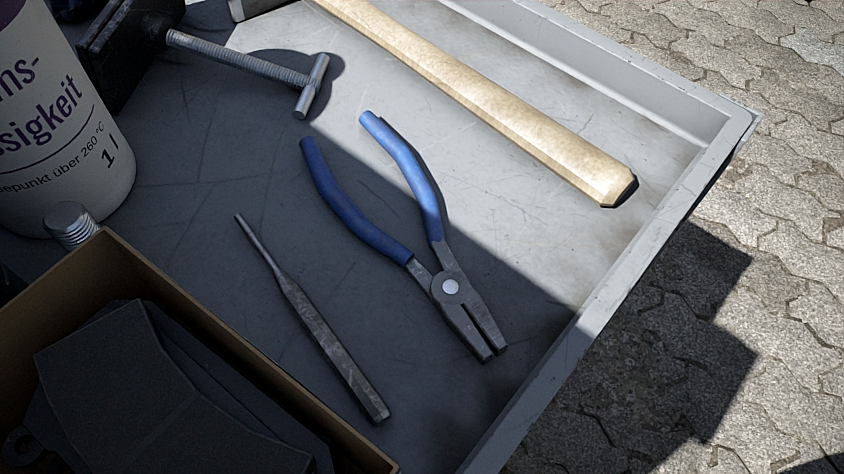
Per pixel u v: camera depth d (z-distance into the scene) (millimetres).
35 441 237
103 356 243
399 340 326
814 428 1124
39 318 259
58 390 235
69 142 310
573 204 376
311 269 347
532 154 382
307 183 379
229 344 267
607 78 421
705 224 1357
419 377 315
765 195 1405
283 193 374
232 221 362
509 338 328
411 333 328
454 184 381
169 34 402
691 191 345
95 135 327
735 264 1305
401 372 316
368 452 230
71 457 234
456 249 356
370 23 430
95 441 226
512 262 353
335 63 435
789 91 1586
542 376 285
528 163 392
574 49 423
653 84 399
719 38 1687
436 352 323
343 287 341
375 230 348
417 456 294
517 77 433
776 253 1323
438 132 404
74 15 443
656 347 1201
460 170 387
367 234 348
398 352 322
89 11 446
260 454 225
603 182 360
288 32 451
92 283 274
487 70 436
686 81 391
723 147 363
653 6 1754
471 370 318
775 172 1442
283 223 363
